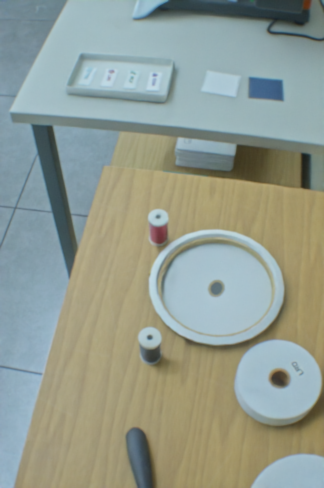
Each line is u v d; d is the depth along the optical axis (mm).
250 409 670
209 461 654
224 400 697
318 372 688
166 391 705
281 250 823
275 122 1076
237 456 657
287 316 763
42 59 1196
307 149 1061
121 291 786
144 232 842
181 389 706
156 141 1988
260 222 852
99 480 641
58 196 1329
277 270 787
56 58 1197
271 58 1193
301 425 677
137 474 630
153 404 695
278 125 1072
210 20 1277
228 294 781
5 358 1724
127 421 683
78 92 1114
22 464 650
